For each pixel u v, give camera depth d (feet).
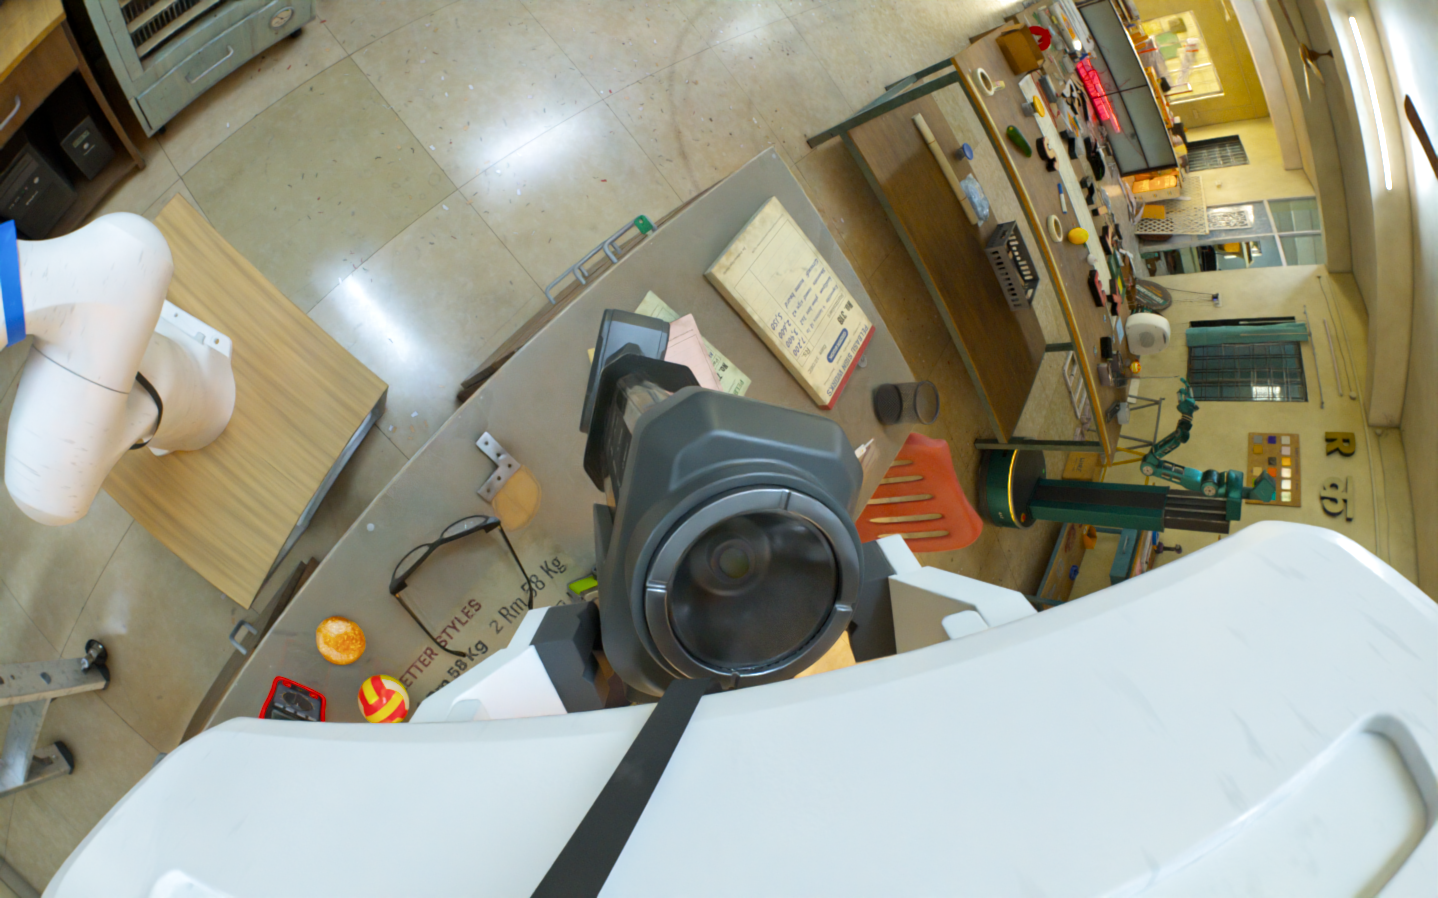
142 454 1.465
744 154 6.200
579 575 2.321
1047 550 11.918
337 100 3.509
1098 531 12.205
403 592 1.882
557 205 4.915
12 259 0.365
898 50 8.185
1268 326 11.468
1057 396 11.962
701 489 0.254
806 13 6.802
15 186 1.059
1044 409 11.439
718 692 0.224
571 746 0.185
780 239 2.797
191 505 1.624
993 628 0.196
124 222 0.683
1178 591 0.167
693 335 2.539
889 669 0.190
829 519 0.266
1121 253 16.846
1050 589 10.713
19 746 1.178
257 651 1.516
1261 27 10.580
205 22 1.859
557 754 0.182
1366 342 8.353
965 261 7.940
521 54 4.492
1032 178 5.502
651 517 0.266
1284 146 13.899
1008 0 12.151
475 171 4.405
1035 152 5.647
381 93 3.748
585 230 5.107
